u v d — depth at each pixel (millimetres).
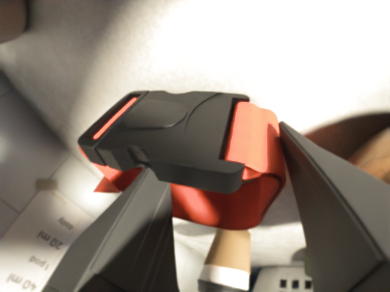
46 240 188
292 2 60
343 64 69
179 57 99
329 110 89
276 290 336
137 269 56
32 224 178
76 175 260
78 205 251
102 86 133
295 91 90
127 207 62
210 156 66
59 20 97
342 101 82
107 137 82
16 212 165
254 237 263
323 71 76
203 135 76
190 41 90
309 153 51
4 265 130
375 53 58
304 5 59
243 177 69
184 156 66
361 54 62
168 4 78
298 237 224
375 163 55
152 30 91
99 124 97
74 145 230
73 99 157
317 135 104
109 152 75
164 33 90
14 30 92
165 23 86
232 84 101
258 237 259
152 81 117
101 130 93
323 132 101
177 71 106
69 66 127
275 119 93
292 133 65
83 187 267
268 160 67
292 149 64
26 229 169
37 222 185
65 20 96
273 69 87
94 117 166
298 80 85
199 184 69
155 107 97
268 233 237
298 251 271
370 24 51
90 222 259
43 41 114
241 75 96
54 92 159
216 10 74
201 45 90
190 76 106
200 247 418
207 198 160
